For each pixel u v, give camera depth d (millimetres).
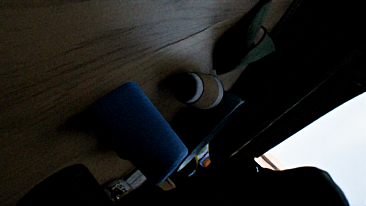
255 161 1203
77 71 154
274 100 845
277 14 474
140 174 609
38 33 114
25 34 110
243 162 61
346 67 702
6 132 148
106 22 142
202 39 274
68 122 190
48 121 170
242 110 997
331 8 580
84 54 148
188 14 208
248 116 989
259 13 343
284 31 689
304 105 850
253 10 339
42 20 111
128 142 189
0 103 129
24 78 127
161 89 292
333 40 609
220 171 59
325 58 643
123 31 159
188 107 489
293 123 922
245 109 980
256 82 863
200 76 285
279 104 838
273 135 1036
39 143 182
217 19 264
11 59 114
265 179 53
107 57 167
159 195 54
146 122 195
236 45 387
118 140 193
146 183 2435
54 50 128
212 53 341
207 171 1564
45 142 187
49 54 128
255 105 926
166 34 204
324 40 623
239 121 1049
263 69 811
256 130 950
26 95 137
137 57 196
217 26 280
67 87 158
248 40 398
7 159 169
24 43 113
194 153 646
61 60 137
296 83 746
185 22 214
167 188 1127
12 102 134
